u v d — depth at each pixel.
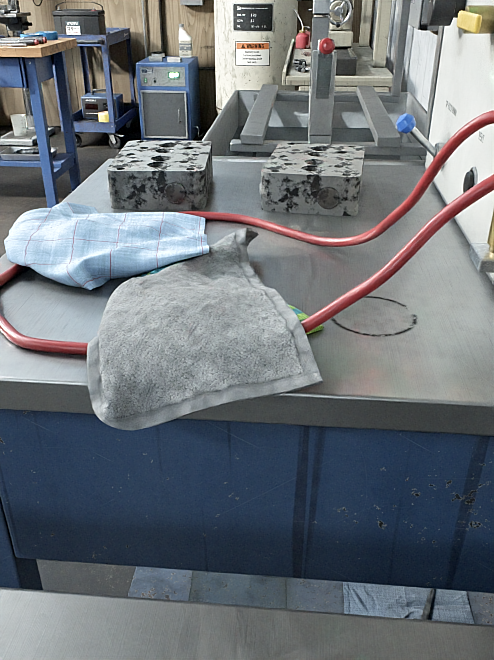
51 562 1.472
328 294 0.612
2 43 3.226
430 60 2.606
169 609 0.384
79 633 0.370
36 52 3.156
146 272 0.646
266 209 0.827
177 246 0.656
